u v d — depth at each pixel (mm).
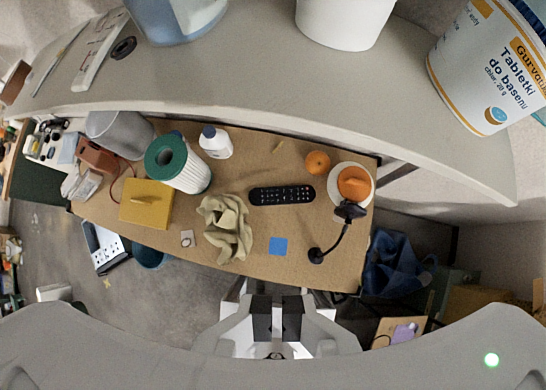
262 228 548
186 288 1322
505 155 127
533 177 265
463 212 894
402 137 124
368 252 1350
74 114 625
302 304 79
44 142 604
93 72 126
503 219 738
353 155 583
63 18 126
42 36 133
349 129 124
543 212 373
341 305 1317
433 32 151
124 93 128
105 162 503
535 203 368
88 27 156
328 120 124
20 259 1212
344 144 583
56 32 151
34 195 820
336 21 105
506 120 84
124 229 540
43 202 928
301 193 541
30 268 1240
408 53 140
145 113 603
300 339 74
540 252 406
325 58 133
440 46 107
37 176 832
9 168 528
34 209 1368
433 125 127
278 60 132
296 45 135
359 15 94
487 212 740
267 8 145
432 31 150
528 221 566
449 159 123
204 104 126
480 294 647
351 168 463
